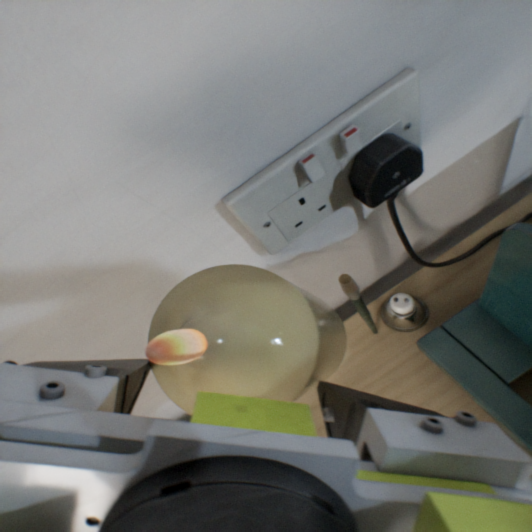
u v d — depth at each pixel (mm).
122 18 157
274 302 171
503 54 298
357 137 259
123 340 322
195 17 170
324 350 183
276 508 75
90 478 88
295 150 254
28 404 104
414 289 477
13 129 167
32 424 97
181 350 119
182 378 173
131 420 105
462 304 453
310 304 179
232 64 195
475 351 393
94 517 91
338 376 461
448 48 263
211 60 188
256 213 273
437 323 452
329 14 201
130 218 233
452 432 126
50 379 119
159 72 180
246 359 157
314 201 297
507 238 263
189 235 269
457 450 117
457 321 409
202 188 244
